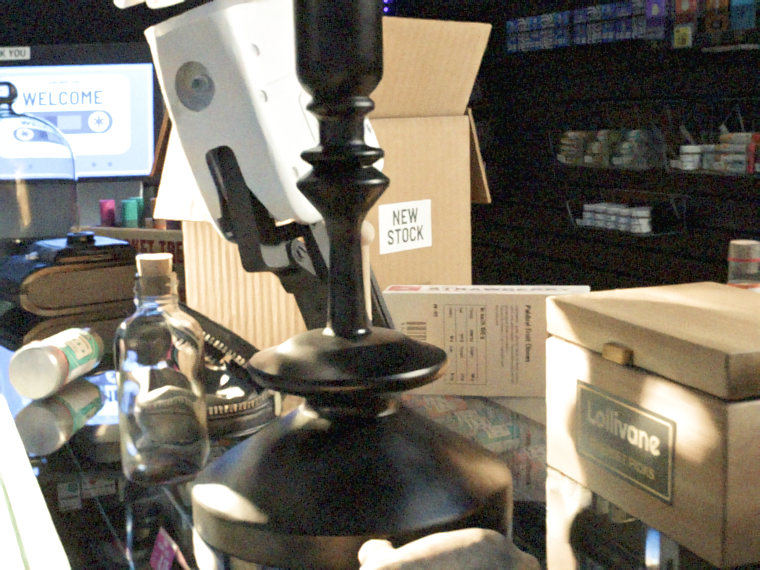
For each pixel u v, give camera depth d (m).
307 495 0.405
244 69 0.460
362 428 0.427
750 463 0.384
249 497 0.413
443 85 0.703
